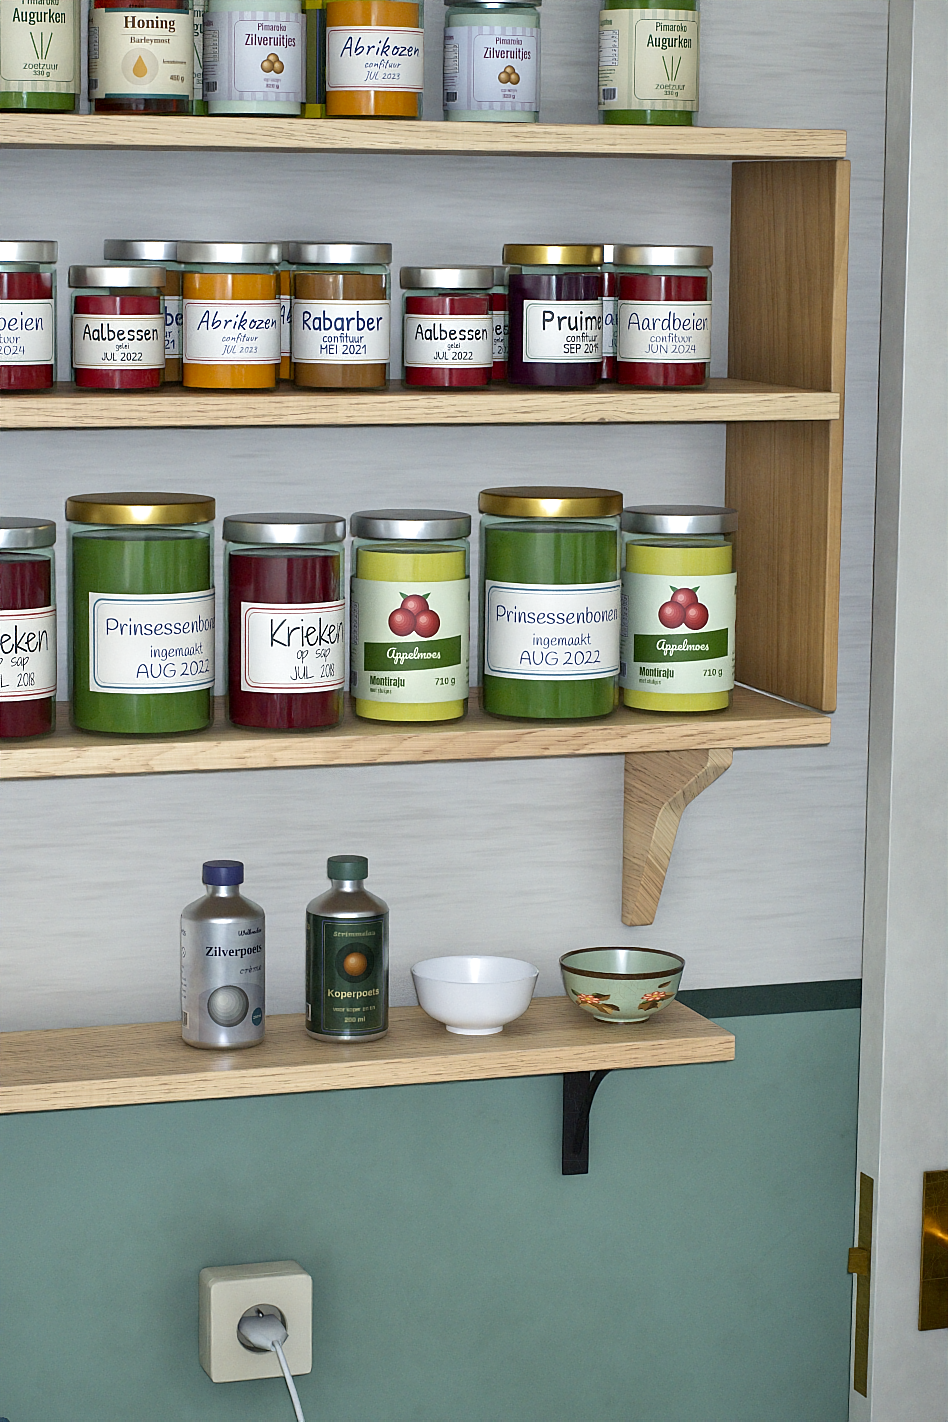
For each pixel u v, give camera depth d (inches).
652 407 95.85
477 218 102.46
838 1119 110.74
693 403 96.23
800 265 100.11
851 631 108.37
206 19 92.87
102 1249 103.38
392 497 102.88
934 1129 104.89
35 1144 102.23
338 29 93.11
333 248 93.43
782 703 101.66
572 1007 104.95
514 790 105.50
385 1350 106.83
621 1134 108.35
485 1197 107.16
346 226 101.21
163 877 102.31
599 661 97.16
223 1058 98.16
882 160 106.39
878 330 107.18
